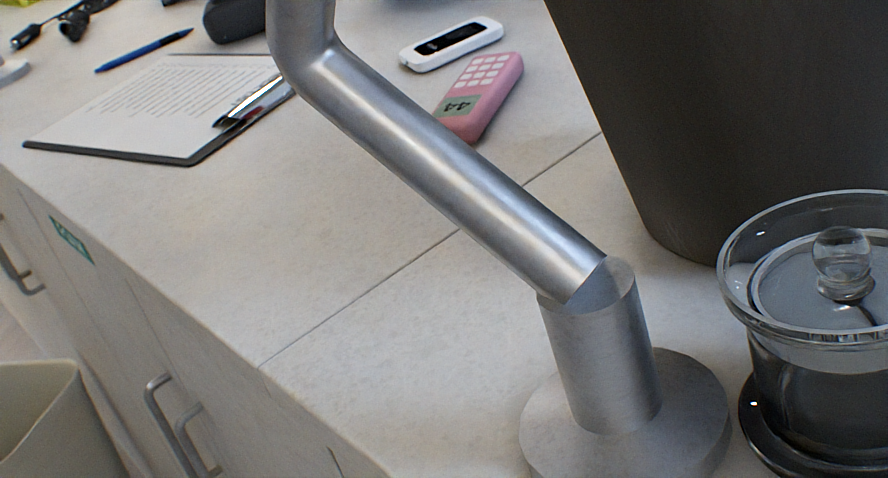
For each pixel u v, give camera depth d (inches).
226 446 40.35
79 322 60.72
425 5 45.01
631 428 17.97
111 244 33.18
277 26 17.49
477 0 43.48
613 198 26.43
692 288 22.25
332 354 24.14
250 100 39.18
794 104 19.52
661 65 19.86
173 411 47.69
